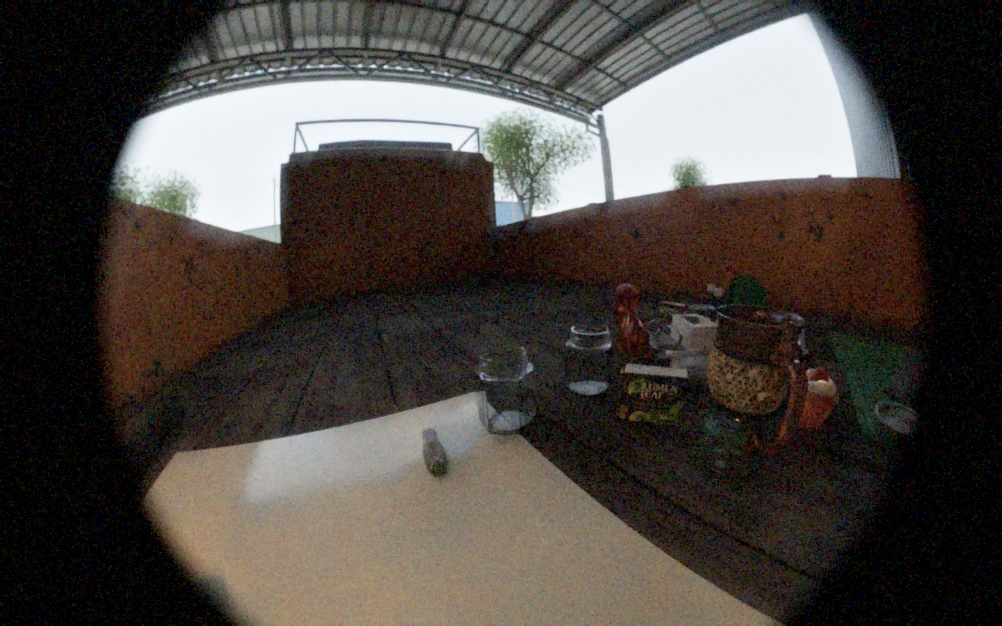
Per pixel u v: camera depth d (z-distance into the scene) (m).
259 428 0.280
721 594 0.083
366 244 2.081
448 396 0.416
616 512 0.183
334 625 0.075
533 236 2.137
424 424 0.337
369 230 2.075
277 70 1.906
